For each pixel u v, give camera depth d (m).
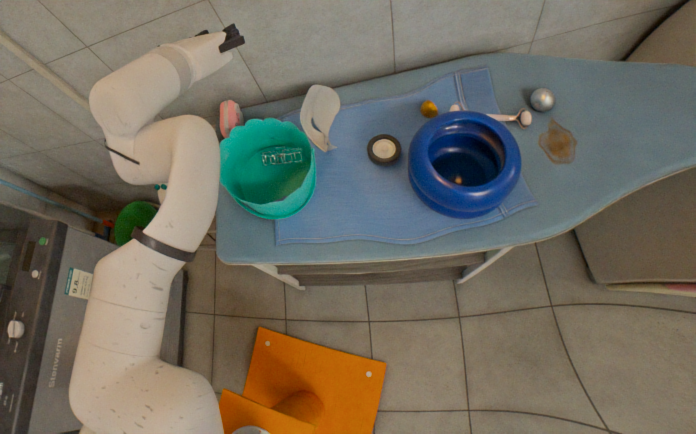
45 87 0.974
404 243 0.531
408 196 0.565
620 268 0.592
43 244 0.948
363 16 0.607
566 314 0.693
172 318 1.339
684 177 0.445
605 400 0.583
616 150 0.370
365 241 0.574
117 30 0.742
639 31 0.463
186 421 0.242
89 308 0.334
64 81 0.933
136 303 0.317
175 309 1.372
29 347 0.799
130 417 0.254
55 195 1.852
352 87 0.736
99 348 0.301
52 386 0.816
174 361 1.281
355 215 0.604
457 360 0.828
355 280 1.054
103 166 1.421
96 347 0.303
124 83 0.385
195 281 1.515
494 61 0.568
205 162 0.353
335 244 0.602
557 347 0.671
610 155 0.373
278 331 1.215
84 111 1.058
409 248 0.524
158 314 0.323
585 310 0.670
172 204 0.325
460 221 0.491
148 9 0.680
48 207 1.791
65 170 1.528
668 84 0.360
